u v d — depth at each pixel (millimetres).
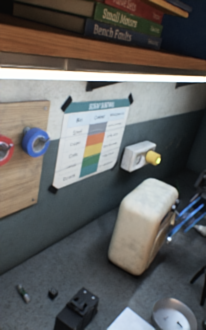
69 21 385
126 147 1030
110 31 410
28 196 715
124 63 391
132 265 823
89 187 955
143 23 468
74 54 301
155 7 477
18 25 257
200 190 903
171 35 654
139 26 461
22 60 263
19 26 247
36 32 255
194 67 567
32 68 280
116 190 1127
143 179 1305
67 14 381
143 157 1083
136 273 832
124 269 850
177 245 1044
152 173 1364
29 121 622
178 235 1101
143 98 1006
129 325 626
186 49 641
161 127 1231
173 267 937
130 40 455
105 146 929
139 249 799
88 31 376
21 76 273
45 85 634
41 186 758
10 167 631
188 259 989
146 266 841
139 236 787
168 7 457
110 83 712
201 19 611
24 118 608
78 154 829
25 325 658
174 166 1586
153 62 435
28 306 702
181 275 913
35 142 660
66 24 389
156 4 433
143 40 483
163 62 460
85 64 331
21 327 652
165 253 990
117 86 852
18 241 774
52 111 682
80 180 895
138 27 460
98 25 386
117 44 358
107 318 720
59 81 662
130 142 1060
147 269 903
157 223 768
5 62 251
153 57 429
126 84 886
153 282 860
